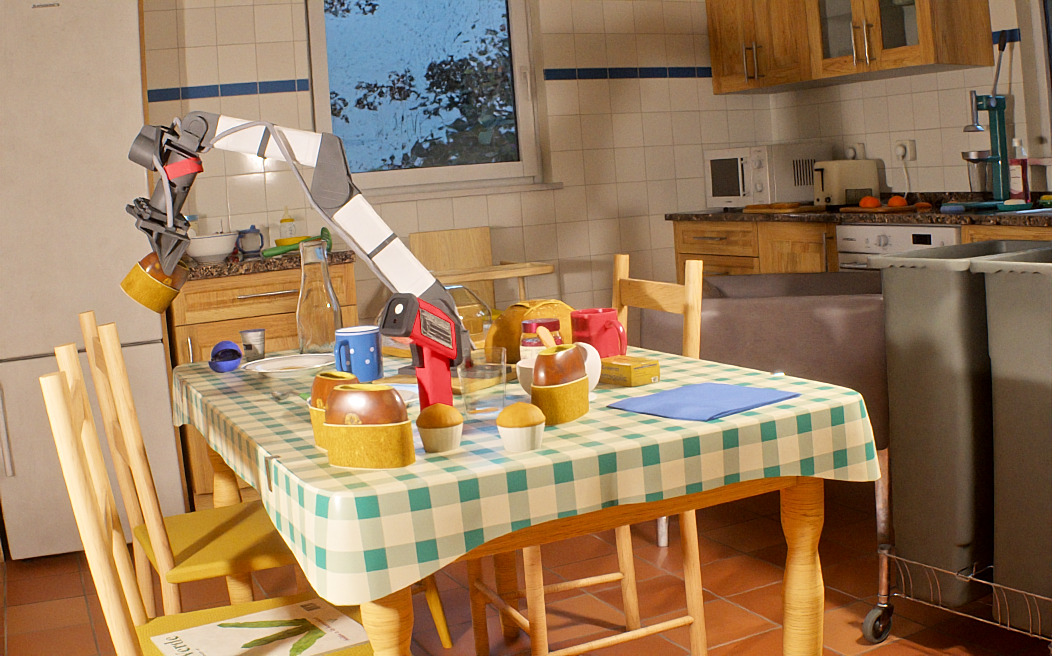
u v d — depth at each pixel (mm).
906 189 4394
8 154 3232
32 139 3261
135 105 3392
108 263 3399
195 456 3632
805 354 3042
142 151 1848
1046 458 2039
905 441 2361
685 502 1514
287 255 3785
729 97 5101
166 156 1880
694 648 2342
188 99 4094
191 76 4090
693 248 4897
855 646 2443
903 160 4400
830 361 3020
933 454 2295
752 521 3455
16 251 3269
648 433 1448
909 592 2403
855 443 1545
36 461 3341
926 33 3790
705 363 1941
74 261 3352
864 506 3487
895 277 2320
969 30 3847
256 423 1694
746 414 1512
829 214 3992
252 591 2422
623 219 4915
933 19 3766
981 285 2212
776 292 3623
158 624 1658
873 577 2861
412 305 1486
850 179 4355
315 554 1286
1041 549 2071
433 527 1285
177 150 1858
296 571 2424
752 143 5173
